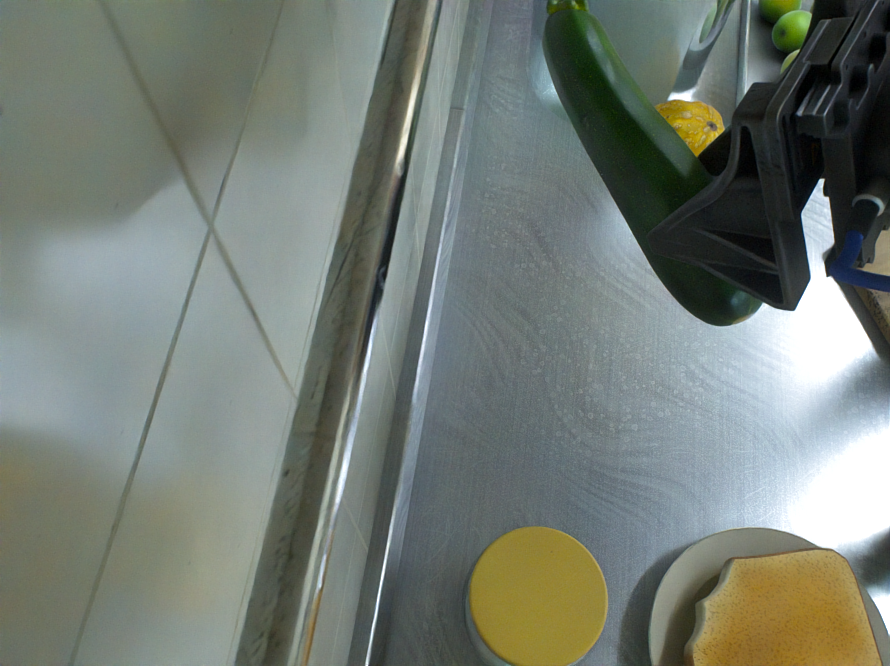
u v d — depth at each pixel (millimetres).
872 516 600
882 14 308
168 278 160
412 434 558
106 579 150
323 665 397
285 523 116
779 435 627
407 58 153
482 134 753
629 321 669
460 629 567
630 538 594
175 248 161
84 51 120
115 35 128
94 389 136
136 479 157
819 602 532
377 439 485
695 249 384
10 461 115
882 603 573
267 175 213
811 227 707
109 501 147
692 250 386
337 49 269
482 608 477
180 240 163
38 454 122
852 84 297
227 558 221
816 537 593
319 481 119
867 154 305
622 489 609
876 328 665
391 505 519
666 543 592
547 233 706
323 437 121
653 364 653
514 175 733
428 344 592
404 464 533
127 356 147
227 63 176
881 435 626
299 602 112
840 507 603
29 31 107
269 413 244
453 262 694
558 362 654
